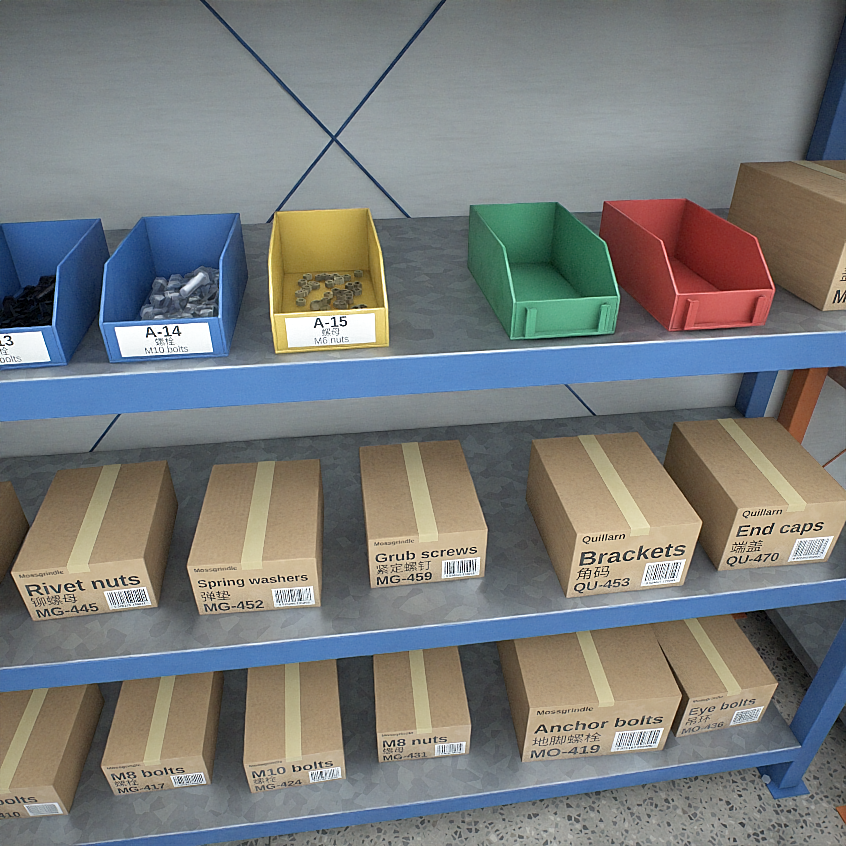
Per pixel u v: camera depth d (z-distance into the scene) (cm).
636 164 100.2
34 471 107.5
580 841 112.3
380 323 61.7
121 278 64.0
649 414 122.7
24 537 94.6
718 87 95.7
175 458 110.7
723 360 66.4
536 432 117.6
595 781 107.7
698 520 81.8
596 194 101.8
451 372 62.9
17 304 68.0
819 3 91.3
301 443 114.5
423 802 104.3
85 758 109.0
